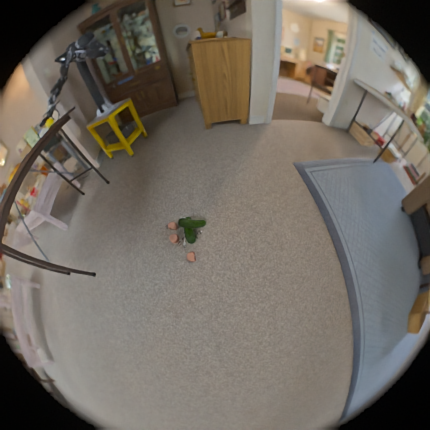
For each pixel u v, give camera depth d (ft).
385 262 1.481
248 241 2.178
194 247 2.208
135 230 2.430
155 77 3.586
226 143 3.331
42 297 1.526
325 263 1.840
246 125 3.719
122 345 1.384
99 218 2.653
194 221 2.153
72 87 1.557
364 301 1.297
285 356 1.224
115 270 2.078
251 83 2.572
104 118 2.254
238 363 1.274
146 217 2.539
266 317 1.608
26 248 2.427
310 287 1.712
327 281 1.696
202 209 2.511
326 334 1.252
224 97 2.892
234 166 2.927
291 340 1.353
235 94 2.841
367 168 2.705
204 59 1.884
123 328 1.562
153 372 1.160
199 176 2.875
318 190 2.471
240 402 0.796
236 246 2.160
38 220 1.804
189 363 1.305
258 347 1.384
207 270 2.025
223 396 0.910
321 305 1.532
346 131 3.639
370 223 1.965
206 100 2.899
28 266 1.988
